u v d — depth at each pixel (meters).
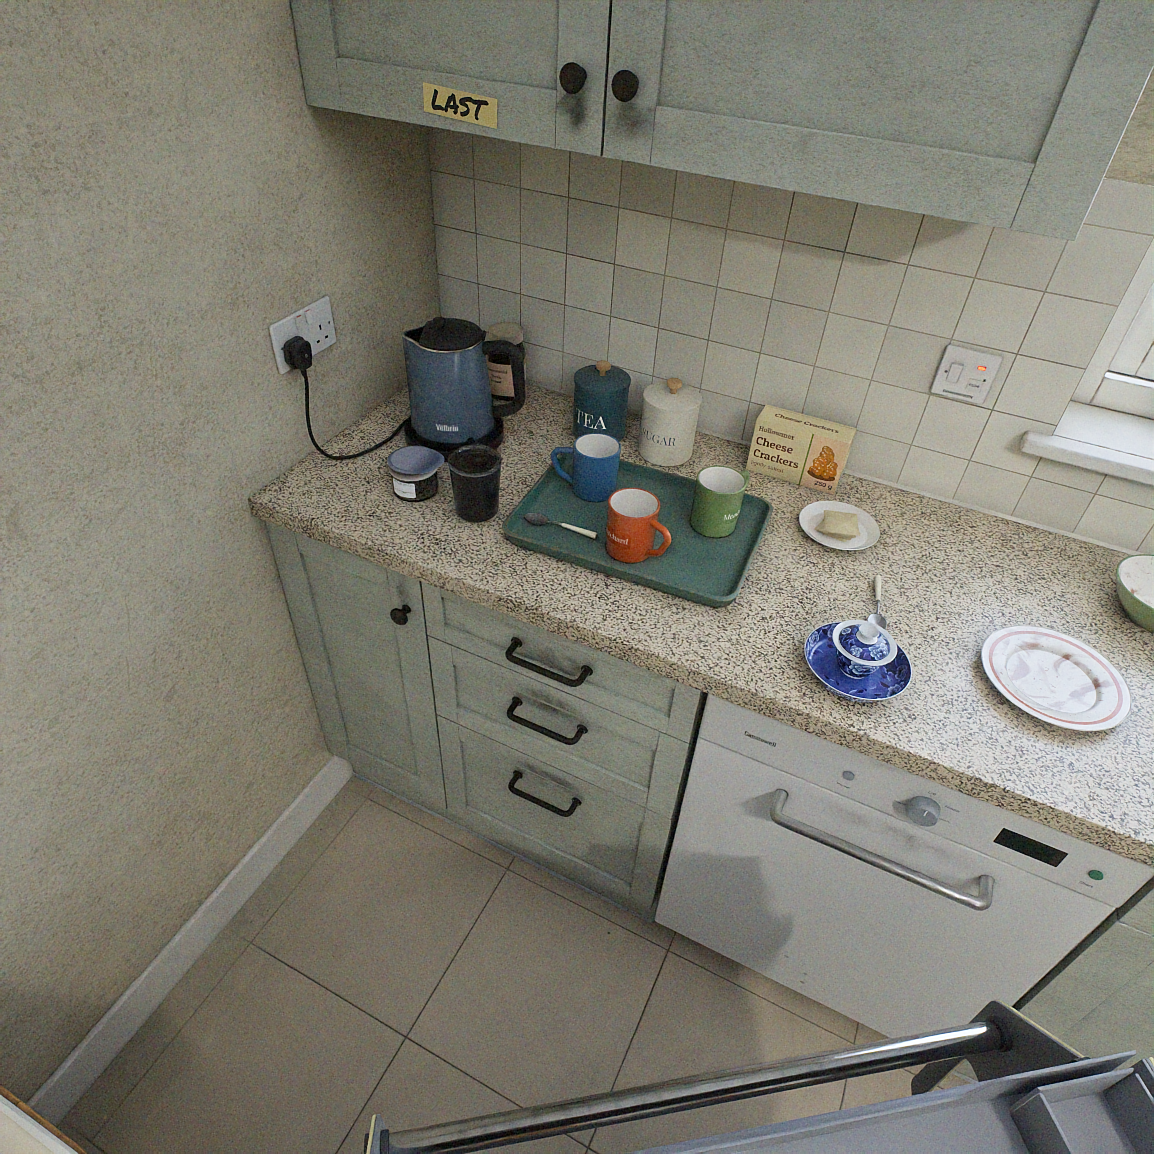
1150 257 1.231
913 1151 0.655
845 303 1.332
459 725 1.549
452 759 1.643
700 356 1.508
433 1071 1.542
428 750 1.667
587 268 1.506
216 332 1.206
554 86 1.042
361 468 1.460
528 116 1.072
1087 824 0.971
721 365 1.500
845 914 1.339
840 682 1.108
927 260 1.239
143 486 1.179
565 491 1.418
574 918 1.777
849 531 1.334
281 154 1.207
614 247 1.458
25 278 0.933
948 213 0.919
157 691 1.340
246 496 1.378
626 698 1.273
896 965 1.360
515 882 1.834
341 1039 1.578
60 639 1.137
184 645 1.362
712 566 1.280
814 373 1.427
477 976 1.677
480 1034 1.595
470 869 1.853
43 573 1.079
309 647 1.636
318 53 1.156
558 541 1.312
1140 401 1.353
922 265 1.246
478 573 1.258
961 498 1.441
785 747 1.157
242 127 1.130
